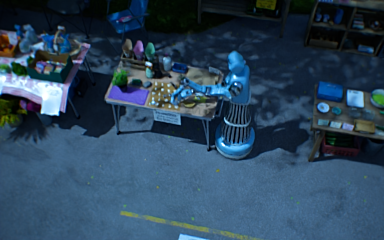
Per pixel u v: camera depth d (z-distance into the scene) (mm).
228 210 4481
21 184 4657
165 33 6152
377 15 5690
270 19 5896
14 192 4598
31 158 4859
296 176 4732
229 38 6094
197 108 4424
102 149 4938
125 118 5213
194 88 4044
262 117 5232
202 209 4487
